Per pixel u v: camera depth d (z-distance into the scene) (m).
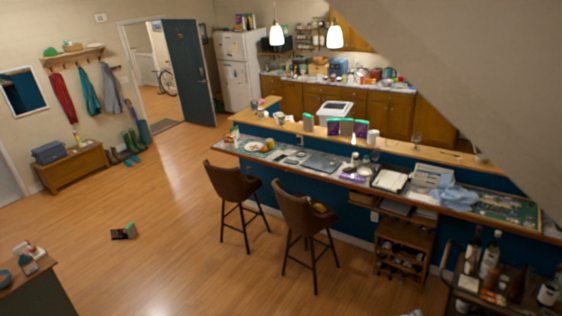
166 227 3.990
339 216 3.458
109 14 5.298
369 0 1.455
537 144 1.343
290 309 2.887
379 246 3.003
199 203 4.371
